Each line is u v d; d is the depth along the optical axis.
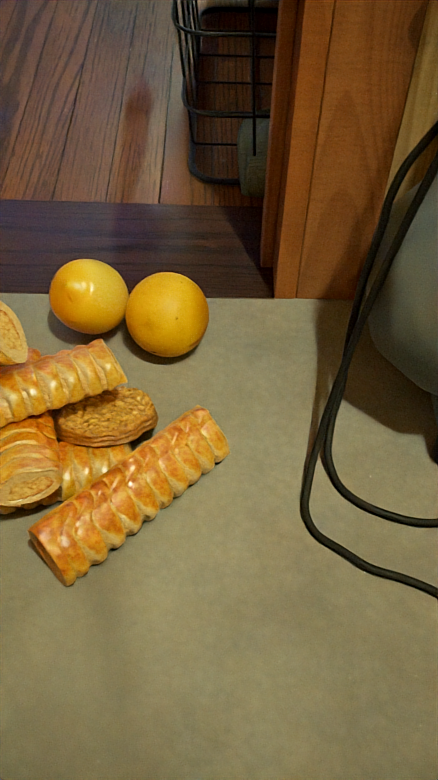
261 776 0.470
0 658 0.511
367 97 0.572
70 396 0.572
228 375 0.671
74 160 0.864
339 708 0.497
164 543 0.567
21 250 0.765
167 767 0.472
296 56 0.568
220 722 0.489
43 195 0.823
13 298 0.724
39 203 0.813
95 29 1.054
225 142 0.894
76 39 1.035
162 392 0.657
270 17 1.089
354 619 0.534
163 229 0.792
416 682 0.508
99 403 0.617
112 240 0.779
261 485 0.600
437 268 0.501
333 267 0.702
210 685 0.504
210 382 0.665
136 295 0.641
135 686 0.502
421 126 0.613
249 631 0.527
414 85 0.586
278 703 0.498
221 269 0.756
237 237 0.787
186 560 0.559
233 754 0.478
